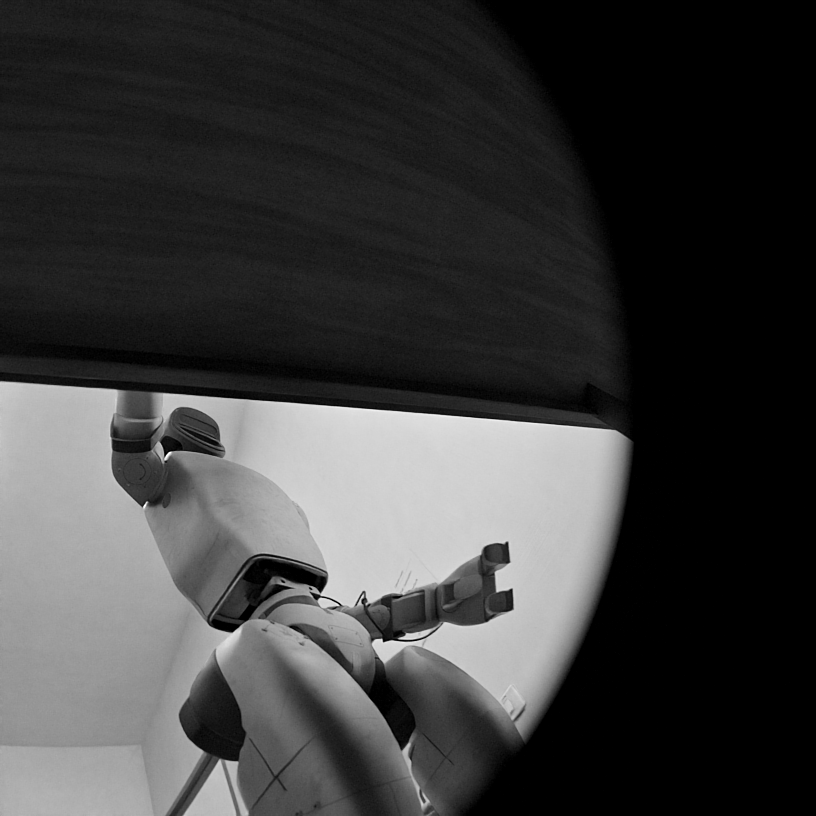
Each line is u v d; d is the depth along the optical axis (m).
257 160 0.364
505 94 0.319
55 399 2.833
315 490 2.019
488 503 1.028
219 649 0.394
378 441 1.613
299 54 0.333
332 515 1.861
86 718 3.641
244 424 2.824
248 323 0.404
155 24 0.332
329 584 1.796
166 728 3.296
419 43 0.316
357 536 1.667
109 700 3.572
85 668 3.450
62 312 0.403
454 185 0.359
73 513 3.045
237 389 0.422
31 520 3.058
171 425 0.940
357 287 0.393
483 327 0.401
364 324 0.403
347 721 0.250
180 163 0.367
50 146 0.364
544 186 0.346
